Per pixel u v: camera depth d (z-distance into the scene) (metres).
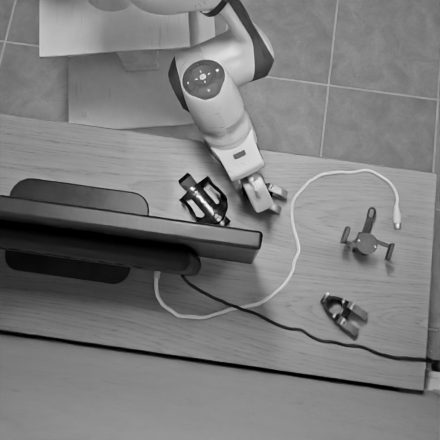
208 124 0.992
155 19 1.419
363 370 1.191
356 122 1.853
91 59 1.877
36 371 0.878
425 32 1.927
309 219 1.261
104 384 0.852
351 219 1.262
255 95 1.869
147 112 1.838
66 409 0.673
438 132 1.848
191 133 1.837
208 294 1.156
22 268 1.217
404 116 1.859
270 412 0.820
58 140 1.294
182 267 0.885
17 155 1.285
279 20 1.930
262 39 1.035
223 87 0.957
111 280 1.214
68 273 1.216
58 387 0.787
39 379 0.822
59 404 0.692
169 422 0.680
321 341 1.198
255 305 1.212
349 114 1.858
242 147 1.044
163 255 0.884
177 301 1.218
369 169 1.282
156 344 1.198
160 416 0.704
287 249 1.245
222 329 1.206
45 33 1.407
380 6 1.946
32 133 1.297
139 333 1.202
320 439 0.702
